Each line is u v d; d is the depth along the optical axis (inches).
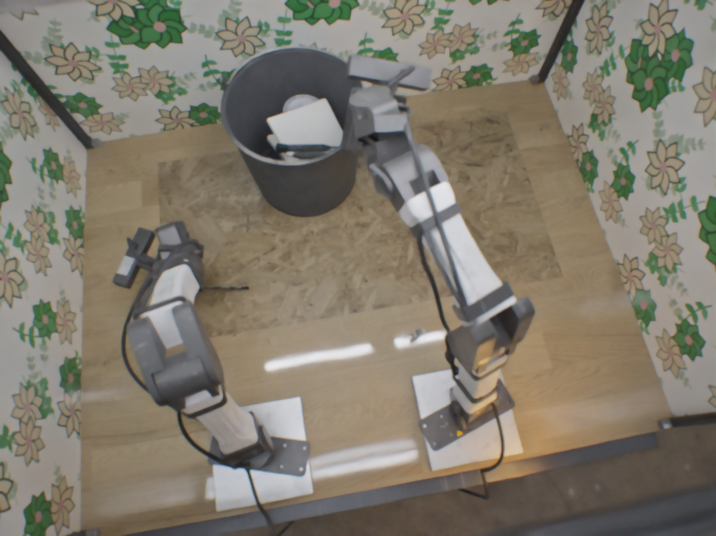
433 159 24.81
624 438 39.66
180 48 40.81
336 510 37.78
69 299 41.43
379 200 47.22
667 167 36.18
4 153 35.47
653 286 40.12
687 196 34.66
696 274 35.04
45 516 33.21
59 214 42.02
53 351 37.76
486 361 26.43
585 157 47.05
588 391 40.90
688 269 35.77
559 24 45.78
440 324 42.94
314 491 38.15
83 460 38.86
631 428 39.83
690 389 37.55
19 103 38.38
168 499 37.89
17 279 34.74
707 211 33.03
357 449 39.27
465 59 48.10
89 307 43.40
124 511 37.55
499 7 42.72
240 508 37.69
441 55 47.03
